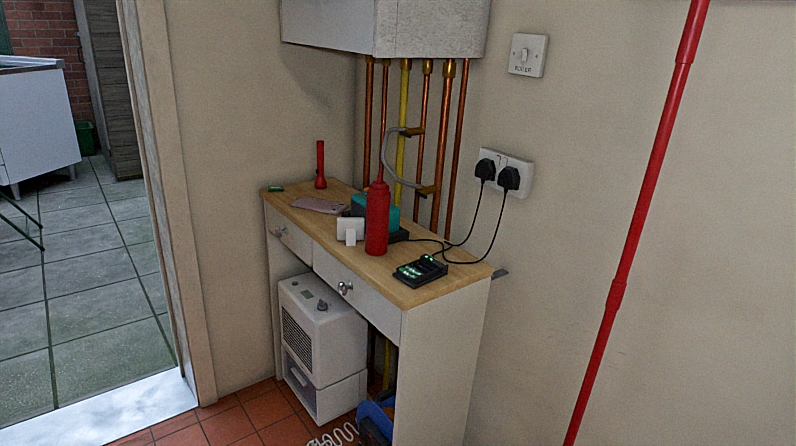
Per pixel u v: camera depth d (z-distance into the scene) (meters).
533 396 1.179
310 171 1.556
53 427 1.479
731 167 0.721
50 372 1.709
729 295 0.761
